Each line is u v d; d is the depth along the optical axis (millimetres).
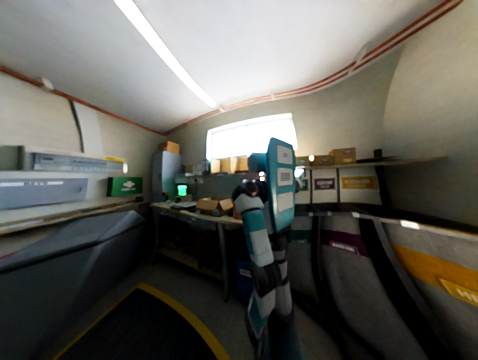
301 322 859
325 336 842
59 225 1424
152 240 1766
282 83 1158
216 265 1065
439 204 851
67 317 1087
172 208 1184
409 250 713
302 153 1333
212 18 757
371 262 754
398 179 958
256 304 348
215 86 1184
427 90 907
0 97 1363
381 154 1008
